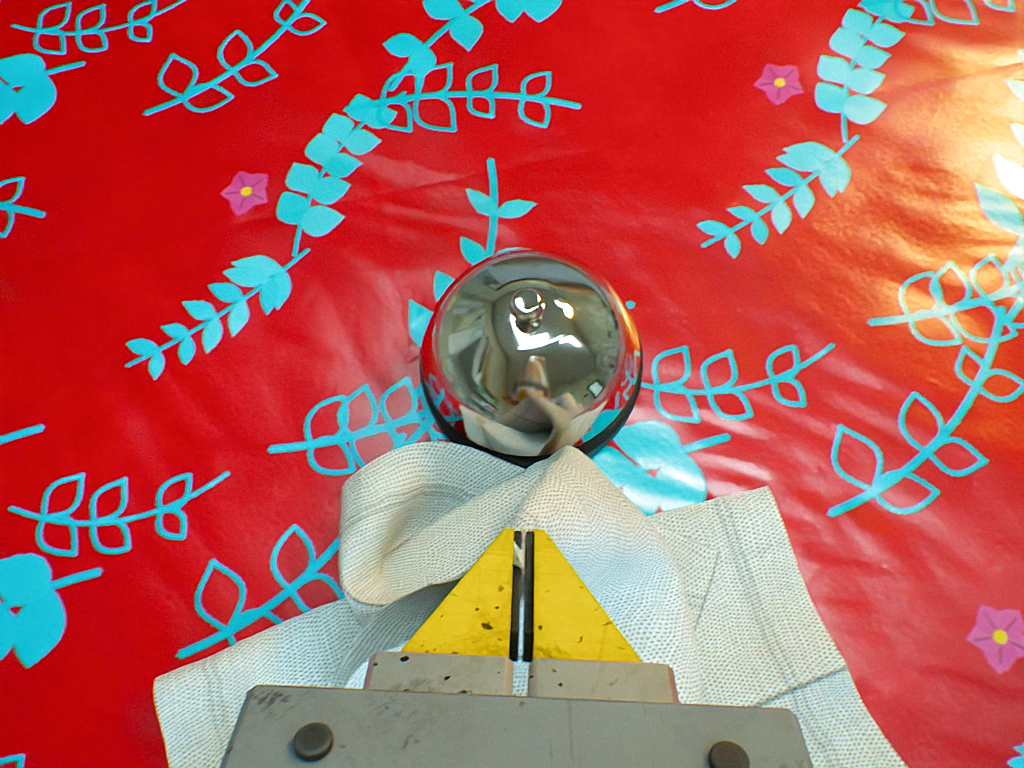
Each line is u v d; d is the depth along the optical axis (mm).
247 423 321
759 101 361
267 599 298
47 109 378
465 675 154
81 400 328
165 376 330
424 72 375
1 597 303
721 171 349
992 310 322
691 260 336
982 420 307
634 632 261
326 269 343
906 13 373
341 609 290
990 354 316
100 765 282
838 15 374
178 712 278
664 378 319
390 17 387
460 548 280
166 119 373
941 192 341
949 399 311
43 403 328
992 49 364
